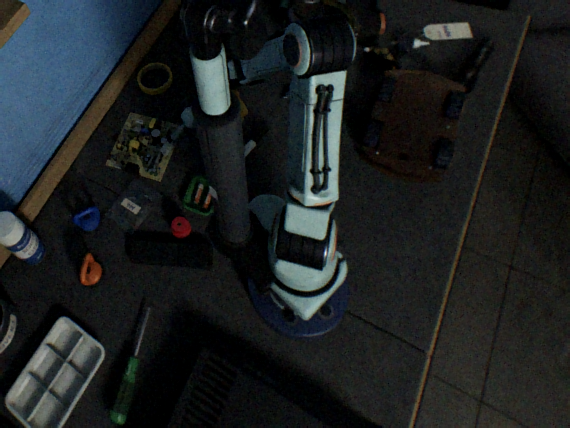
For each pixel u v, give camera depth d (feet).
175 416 2.751
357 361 2.888
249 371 2.915
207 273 3.331
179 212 3.608
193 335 3.096
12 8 1.964
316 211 2.171
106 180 3.885
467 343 4.982
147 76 4.364
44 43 3.417
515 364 4.827
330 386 2.851
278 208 2.854
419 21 4.058
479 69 3.629
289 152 2.228
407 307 2.980
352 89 3.850
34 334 3.364
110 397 3.060
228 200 2.289
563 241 5.291
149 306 3.242
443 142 3.263
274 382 2.859
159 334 3.191
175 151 3.891
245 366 2.933
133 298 3.348
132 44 4.436
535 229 5.401
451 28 3.954
